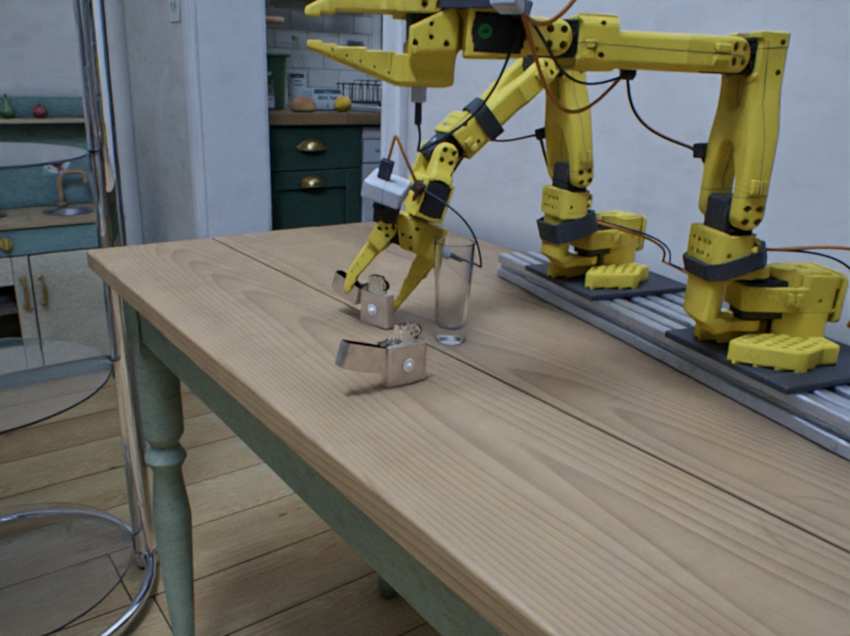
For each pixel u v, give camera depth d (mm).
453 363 647
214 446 2068
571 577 369
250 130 2201
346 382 598
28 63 2431
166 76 2297
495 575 368
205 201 2184
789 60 749
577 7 957
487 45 462
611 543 398
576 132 708
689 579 370
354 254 1038
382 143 1351
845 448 496
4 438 2064
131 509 1482
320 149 2508
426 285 893
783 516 428
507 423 536
